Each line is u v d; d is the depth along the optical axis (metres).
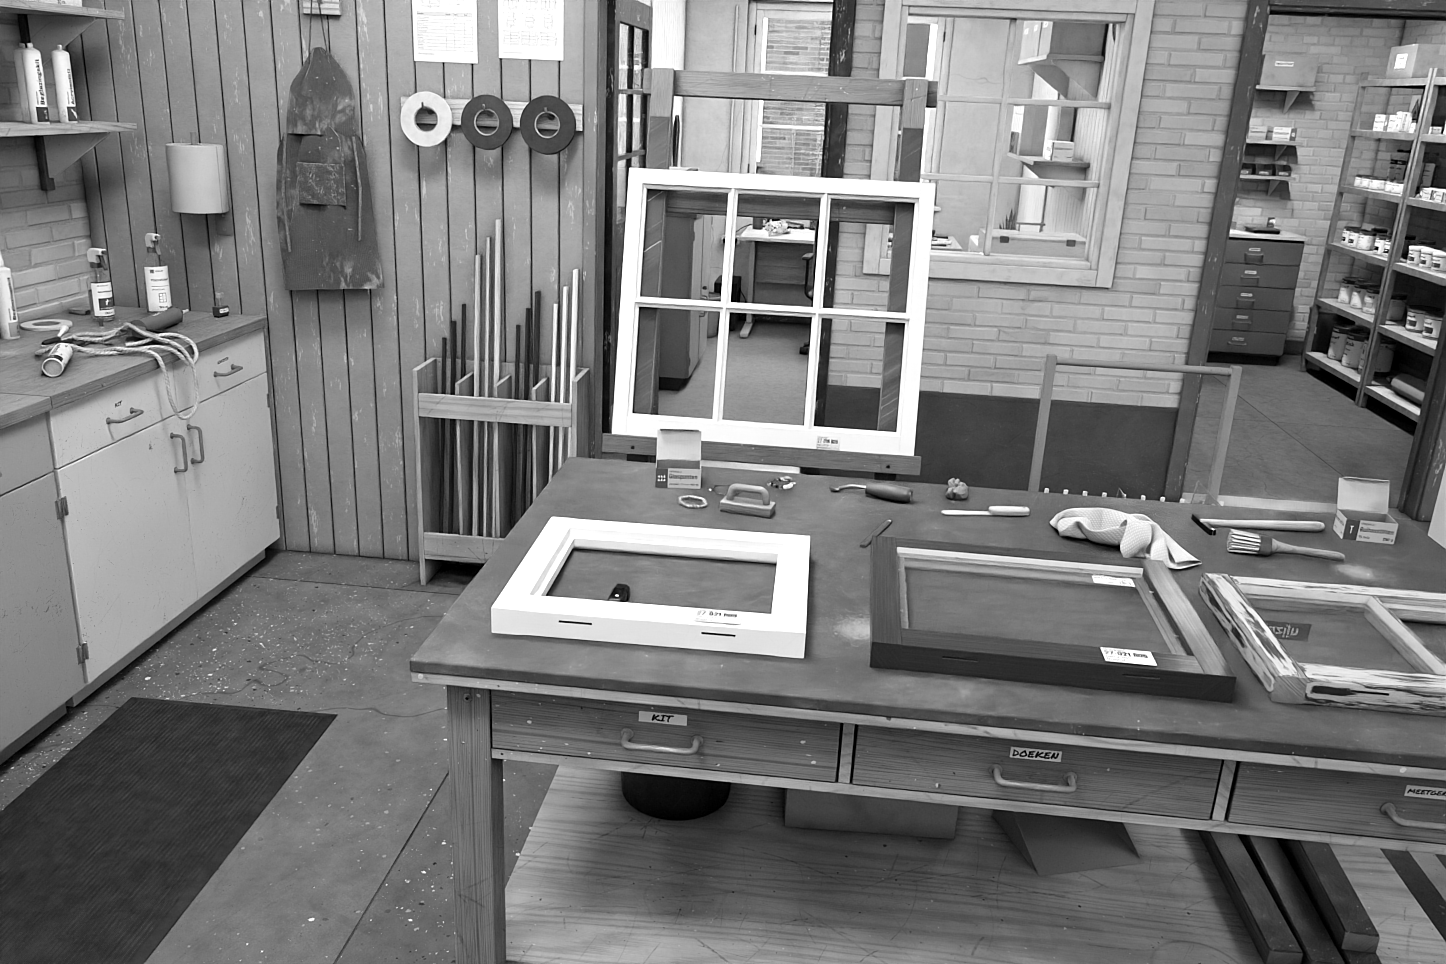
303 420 4.150
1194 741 1.645
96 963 2.285
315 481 4.219
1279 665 1.758
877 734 1.748
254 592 3.962
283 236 3.875
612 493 2.506
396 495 4.200
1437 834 1.694
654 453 3.636
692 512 2.414
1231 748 1.642
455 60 3.698
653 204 3.691
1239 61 4.706
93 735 3.063
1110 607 1.973
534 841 2.371
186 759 2.971
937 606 2.016
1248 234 7.977
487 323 3.901
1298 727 1.669
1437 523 3.615
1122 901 2.269
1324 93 8.141
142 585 3.385
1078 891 2.293
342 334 4.032
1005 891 2.283
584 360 3.951
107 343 3.359
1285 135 8.105
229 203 3.932
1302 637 1.959
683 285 6.662
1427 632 2.000
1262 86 7.933
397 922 2.443
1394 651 1.922
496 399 3.829
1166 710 1.700
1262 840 2.413
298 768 2.969
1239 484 5.592
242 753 3.009
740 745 1.781
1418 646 1.852
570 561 2.138
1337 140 8.225
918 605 2.017
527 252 3.867
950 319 5.162
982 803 1.767
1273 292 8.085
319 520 4.267
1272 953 2.101
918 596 2.054
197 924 2.412
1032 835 2.456
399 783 2.925
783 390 6.989
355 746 3.078
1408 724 1.691
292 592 3.975
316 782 2.914
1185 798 1.723
